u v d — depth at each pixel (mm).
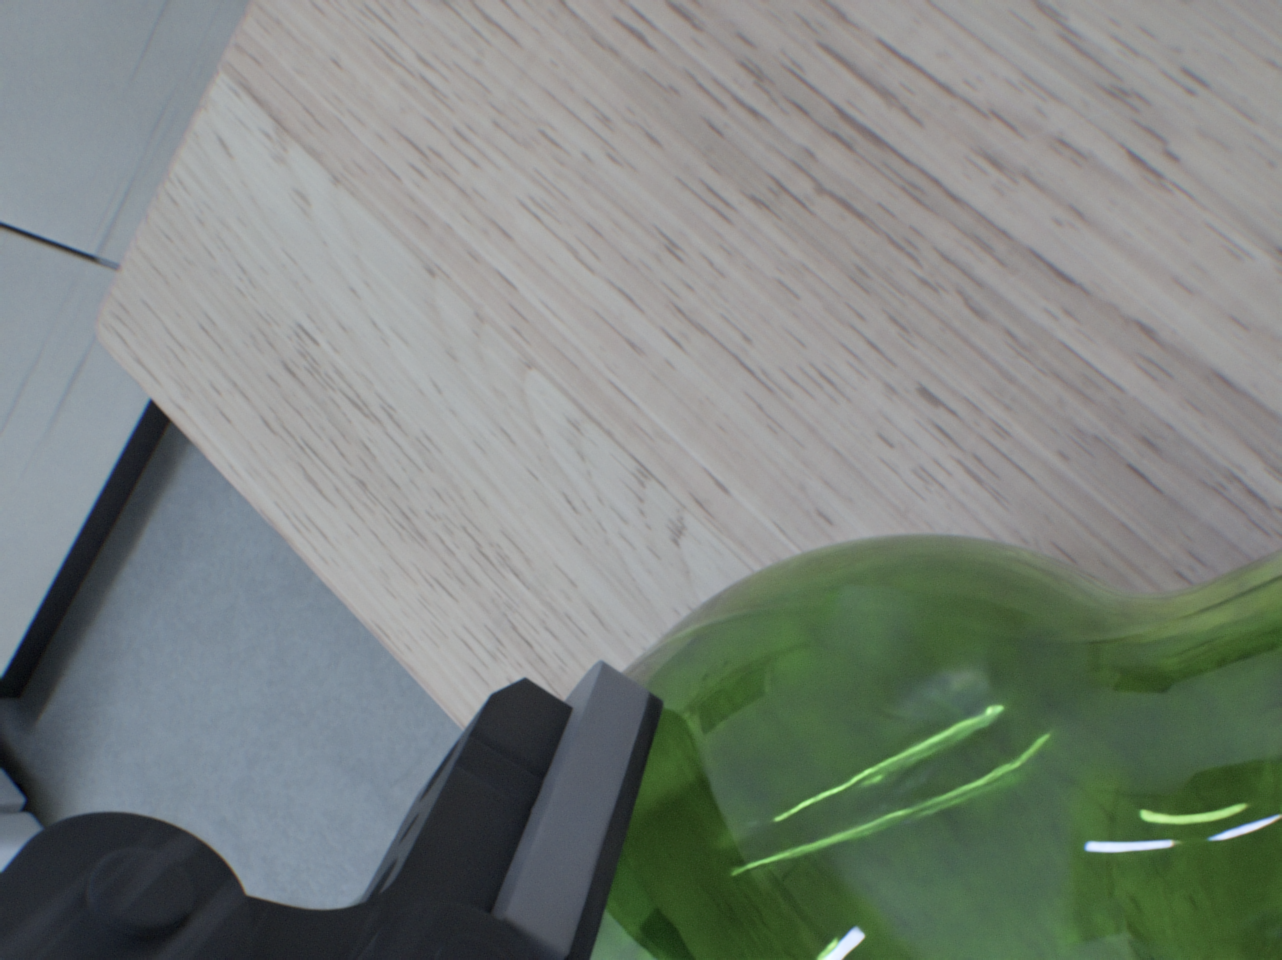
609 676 106
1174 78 229
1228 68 225
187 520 1325
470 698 308
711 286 270
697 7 265
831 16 254
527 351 291
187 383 337
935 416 253
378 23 299
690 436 276
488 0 286
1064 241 239
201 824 1363
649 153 273
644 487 282
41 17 878
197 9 951
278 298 321
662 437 279
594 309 283
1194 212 229
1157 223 232
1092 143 235
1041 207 240
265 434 327
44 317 1047
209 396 334
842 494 263
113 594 1383
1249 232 226
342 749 1268
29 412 1104
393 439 310
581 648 293
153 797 1389
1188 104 228
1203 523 234
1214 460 232
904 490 257
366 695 1248
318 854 1296
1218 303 229
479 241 294
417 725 1225
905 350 254
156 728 1376
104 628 1394
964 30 243
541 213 286
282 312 321
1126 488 239
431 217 299
